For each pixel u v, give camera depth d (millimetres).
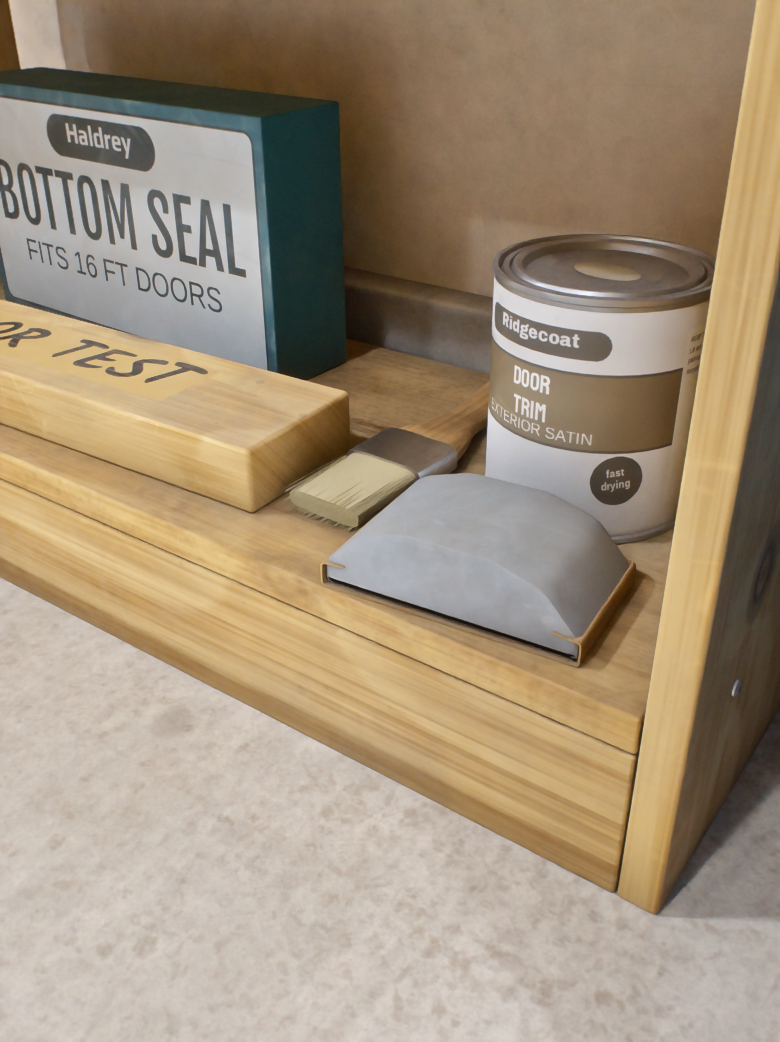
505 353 491
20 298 812
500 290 484
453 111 668
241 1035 394
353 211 750
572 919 438
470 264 710
